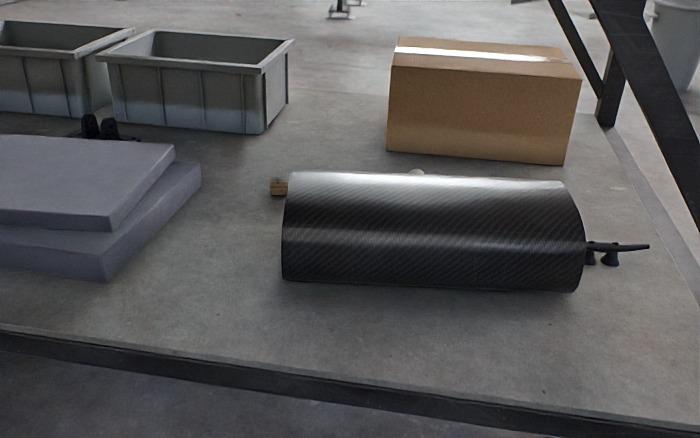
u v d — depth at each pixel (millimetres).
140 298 878
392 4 4957
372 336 824
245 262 971
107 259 897
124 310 853
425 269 855
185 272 940
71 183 1016
